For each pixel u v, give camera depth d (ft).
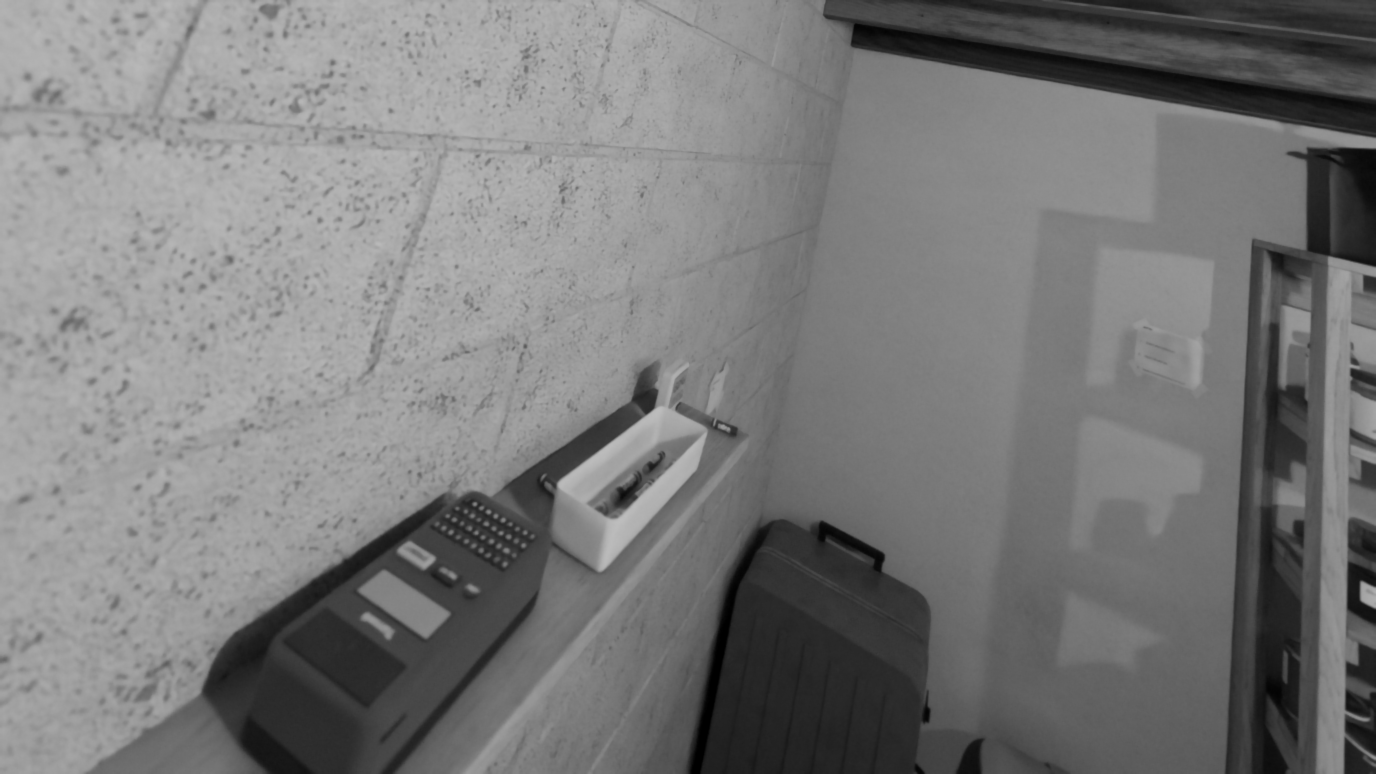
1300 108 4.812
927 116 6.144
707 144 3.311
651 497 2.070
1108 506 4.786
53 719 1.058
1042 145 5.684
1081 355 5.123
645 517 2.057
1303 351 4.624
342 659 1.235
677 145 2.979
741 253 4.098
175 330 1.150
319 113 1.344
